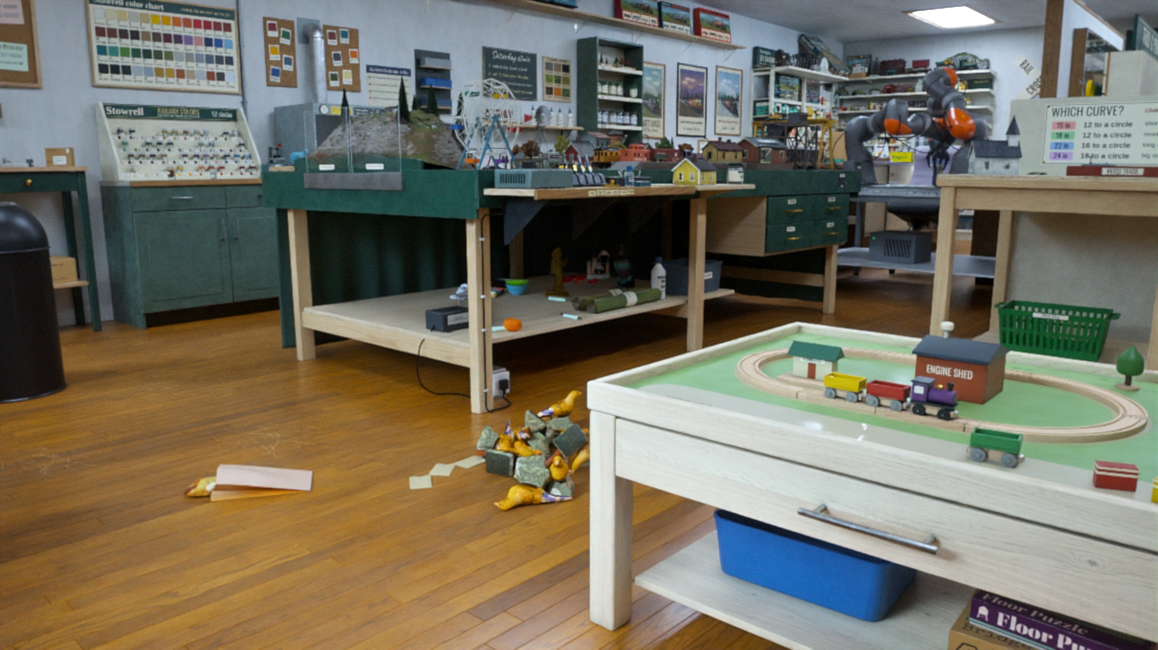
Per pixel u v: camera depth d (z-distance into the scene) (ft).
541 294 13.372
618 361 12.247
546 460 7.864
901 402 4.373
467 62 21.429
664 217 18.659
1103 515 3.106
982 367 4.579
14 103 14.037
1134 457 3.739
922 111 35.373
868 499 3.767
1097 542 3.134
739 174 11.205
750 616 4.641
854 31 33.963
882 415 4.415
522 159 13.888
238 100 17.055
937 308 10.032
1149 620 3.041
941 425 4.205
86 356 12.553
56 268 14.034
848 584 4.572
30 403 9.969
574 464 7.704
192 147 16.160
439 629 5.078
